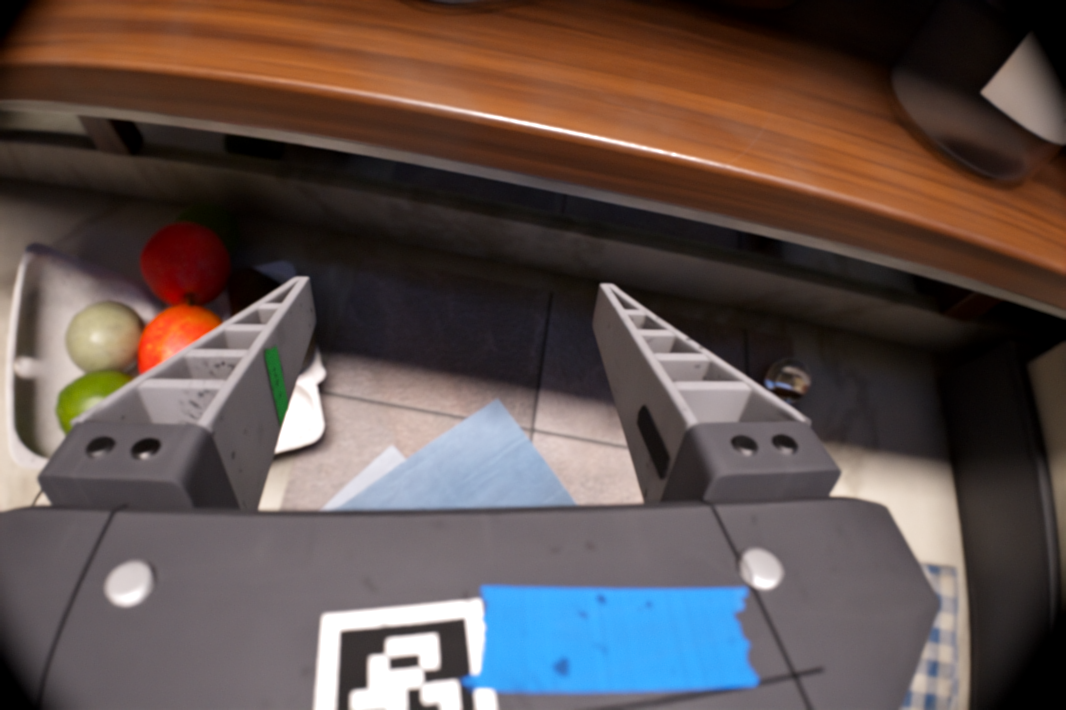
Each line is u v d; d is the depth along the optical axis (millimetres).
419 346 511
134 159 491
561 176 171
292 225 556
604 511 72
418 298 534
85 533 62
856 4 223
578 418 499
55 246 511
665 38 185
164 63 151
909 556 71
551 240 520
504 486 462
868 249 178
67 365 378
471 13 177
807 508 75
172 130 466
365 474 451
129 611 54
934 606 64
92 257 511
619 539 69
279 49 159
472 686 52
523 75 165
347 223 544
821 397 543
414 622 57
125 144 472
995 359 491
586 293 563
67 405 333
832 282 523
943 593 459
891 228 167
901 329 561
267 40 160
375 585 61
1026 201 177
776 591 64
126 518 64
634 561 66
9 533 60
